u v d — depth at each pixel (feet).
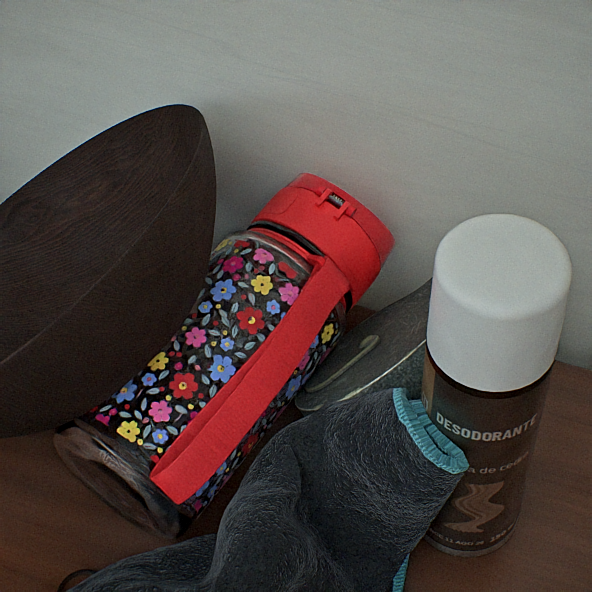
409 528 1.565
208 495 1.611
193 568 1.595
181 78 1.810
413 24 1.584
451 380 1.387
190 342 1.606
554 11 1.493
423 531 1.578
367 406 1.545
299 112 1.776
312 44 1.670
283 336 1.578
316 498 1.601
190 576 1.583
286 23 1.659
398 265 1.952
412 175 1.790
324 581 1.529
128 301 1.427
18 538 1.703
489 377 1.348
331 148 1.808
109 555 1.684
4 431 1.514
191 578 1.579
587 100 1.576
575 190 1.699
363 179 1.833
